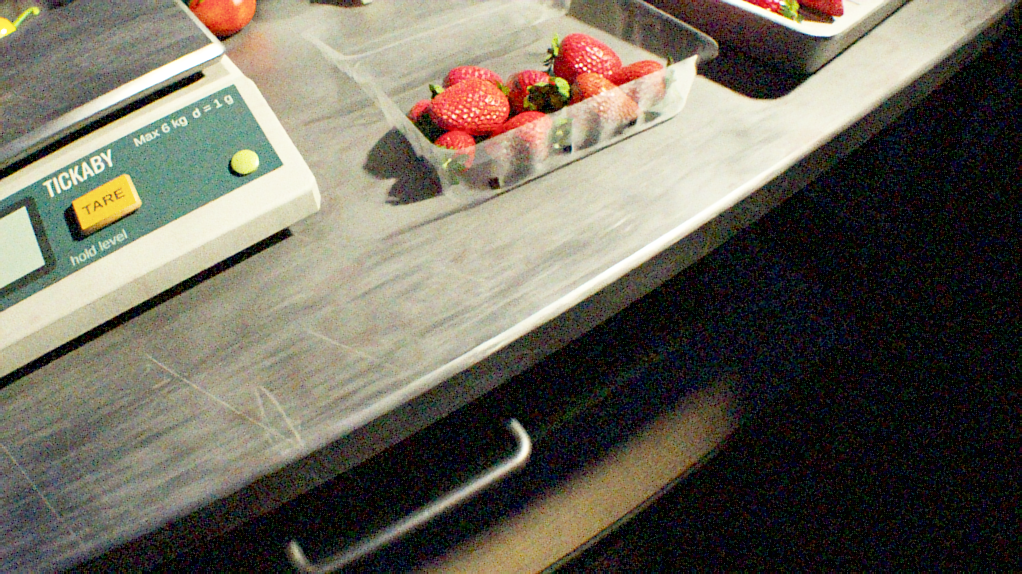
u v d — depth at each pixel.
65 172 0.329
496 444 0.397
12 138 0.327
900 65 0.351
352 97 0.434
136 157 0.333
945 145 0.619
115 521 0.244
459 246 0.317
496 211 0.329
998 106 1.152
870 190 1.073
